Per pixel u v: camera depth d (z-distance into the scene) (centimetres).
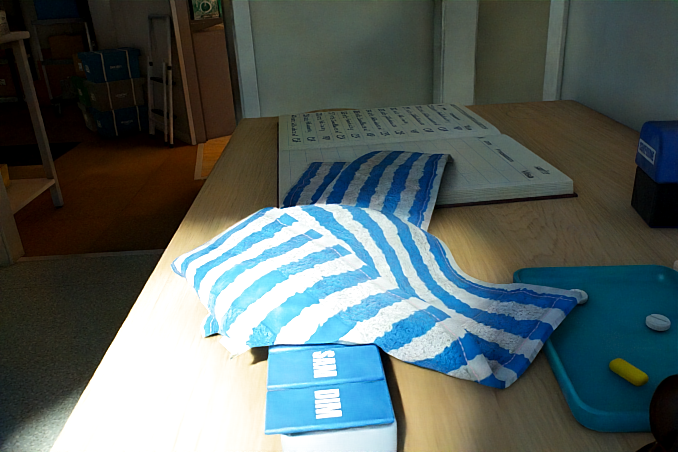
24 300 224.4
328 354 30.3
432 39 222.4
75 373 179.8
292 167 64.5
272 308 31.1
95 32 511.9
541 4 218.5
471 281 41.2
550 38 103.1
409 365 33.5
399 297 33.1
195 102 419.6
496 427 28.6
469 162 62.9
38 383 176.2
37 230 290.0
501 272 43.1
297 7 216.6
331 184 54.0
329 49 222.9
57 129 501.2
